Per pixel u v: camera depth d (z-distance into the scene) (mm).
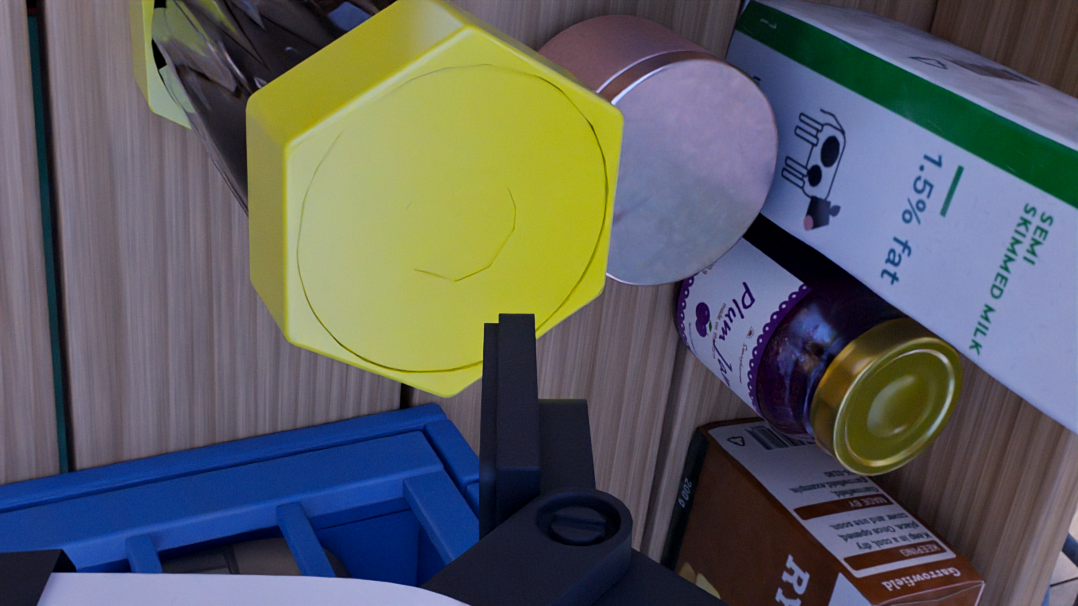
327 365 449
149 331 413
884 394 432
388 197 244
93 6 359
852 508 500
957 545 513
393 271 252
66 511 403
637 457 537
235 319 424
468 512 421
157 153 387
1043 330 339
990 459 492
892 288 387
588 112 254
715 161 404
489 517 148
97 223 389
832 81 411
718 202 412
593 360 502
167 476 425
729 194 413
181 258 406
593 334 496
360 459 439
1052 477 465
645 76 378
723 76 390
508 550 134
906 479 536
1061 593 2386
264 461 435
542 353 489
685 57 384
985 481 495
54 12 356
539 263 266
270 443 444
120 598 116
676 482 555
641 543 576
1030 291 342
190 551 444
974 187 359
